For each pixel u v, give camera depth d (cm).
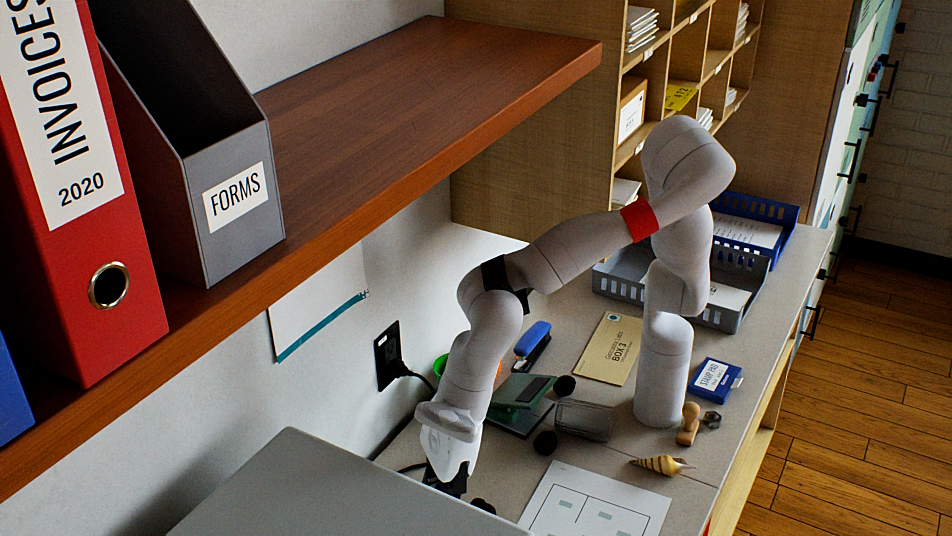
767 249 201.4
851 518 241.9
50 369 58.7
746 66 211.0
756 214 225.6
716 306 181.6
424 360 164.9
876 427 273.3
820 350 307.7
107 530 103.3
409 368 160.3
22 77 48.0
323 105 101.8
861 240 355.5
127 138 63.9
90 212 54.3
